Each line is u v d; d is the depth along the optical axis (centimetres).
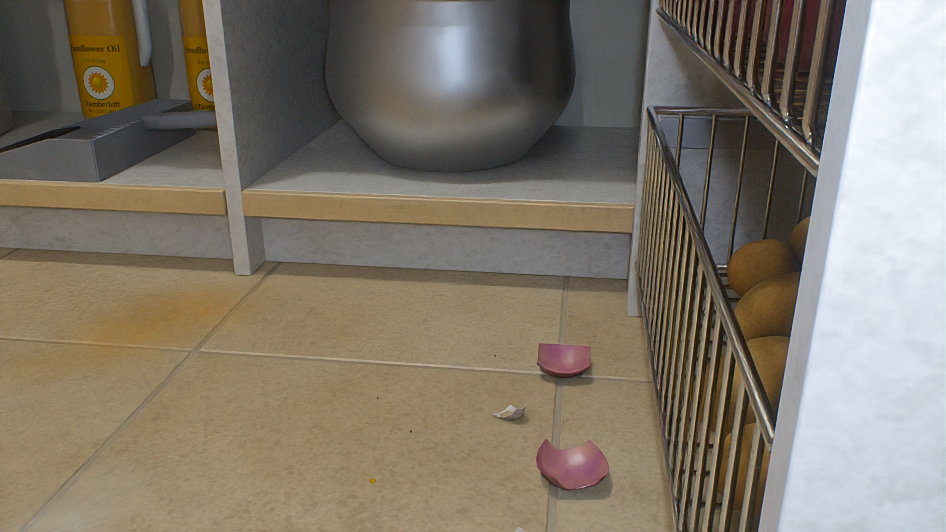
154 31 120.0
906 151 17.2
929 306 18.4
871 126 17.1
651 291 60.3
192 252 95.3
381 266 92.6
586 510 53.0
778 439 21.7
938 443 19.7
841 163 17.7
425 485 55.5
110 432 61.5
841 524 20.9
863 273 18.3
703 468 36.2
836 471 20.3
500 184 88.4
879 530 20.8
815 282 19.1
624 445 59.8
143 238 95.5
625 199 83.2
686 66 70.6
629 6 109.6
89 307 82.6
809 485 20.6
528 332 77.1
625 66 112.6
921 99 16.8
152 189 87.4
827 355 19.2
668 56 70.5
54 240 97.3
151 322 79.3
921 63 16.5
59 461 58.1
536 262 89.8
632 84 113.4
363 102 86.9
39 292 86.1
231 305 83.0
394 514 52.7
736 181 73.8
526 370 70.3
